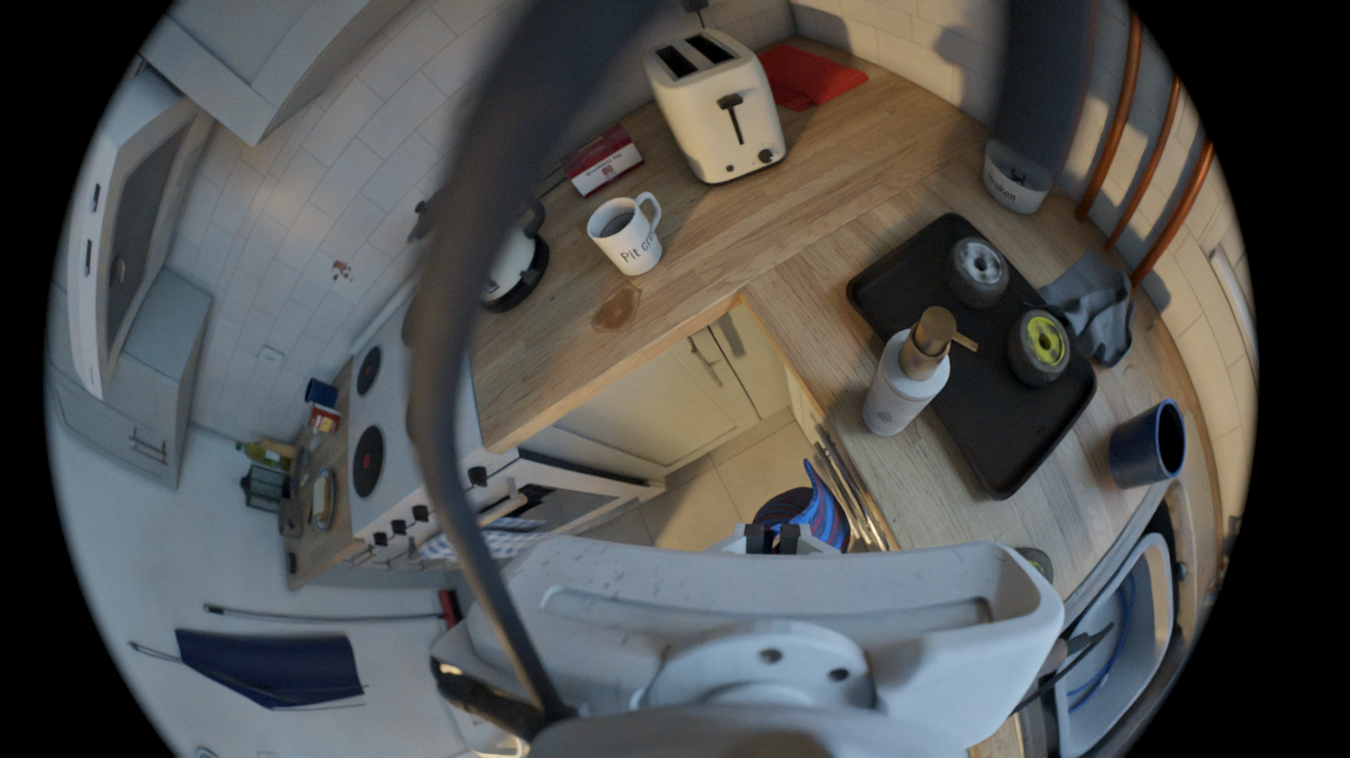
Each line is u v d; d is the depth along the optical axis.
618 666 0.076
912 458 0.328
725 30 0.632
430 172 0.684
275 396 0.893
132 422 0.261
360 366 0.907
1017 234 0.328
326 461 0.858
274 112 0.224
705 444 1.138
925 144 0.430
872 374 0.376
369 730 0.711
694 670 0.074
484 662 0.086
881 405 0.284
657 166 0.642
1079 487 0.213
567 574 0.121
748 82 0.391
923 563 0.099
